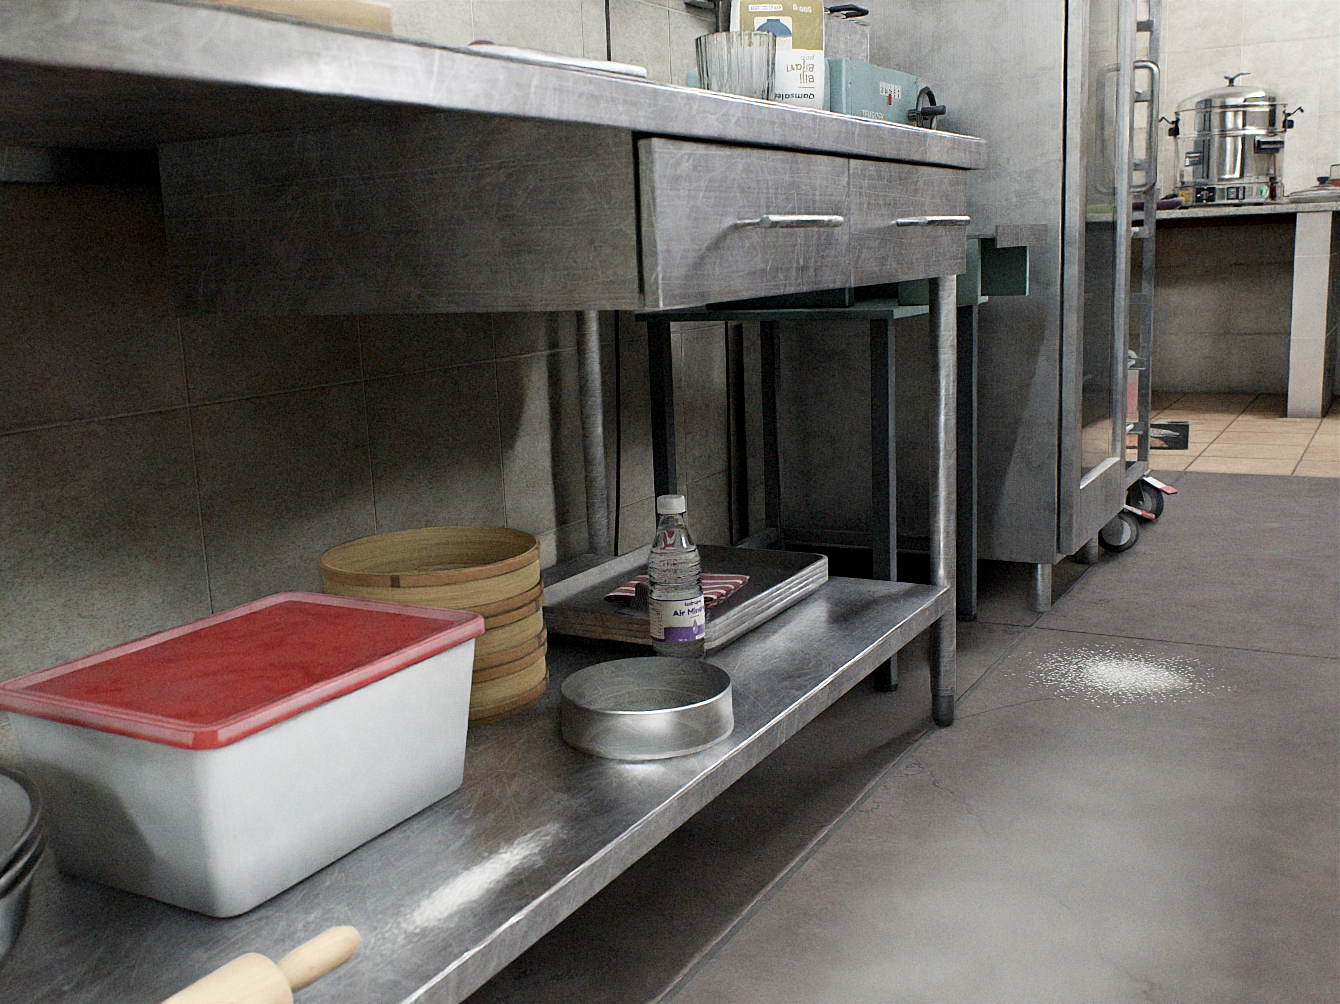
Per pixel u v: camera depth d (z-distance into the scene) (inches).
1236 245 224.66
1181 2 221.97
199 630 49.29
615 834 45.26
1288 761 70.89
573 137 44.03
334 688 42.17
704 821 66.47
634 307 44.08
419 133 47.13
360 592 54.98
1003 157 95.36
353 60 30.18
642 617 64.71
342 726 43.17
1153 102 106.41
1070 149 93.18
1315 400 195.69
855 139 56.37
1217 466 159.60
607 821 46.33
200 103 41.54
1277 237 221.37
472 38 77.86
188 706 40.73
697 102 44.22
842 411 105.16
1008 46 93.78
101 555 57.88
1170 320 232.06
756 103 48.07
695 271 45.27
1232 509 134.90
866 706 82.00
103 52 24.55
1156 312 232.95
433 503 77.23
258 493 65.51
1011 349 97.63
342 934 36.22
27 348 54.25
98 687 42.98
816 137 52.83
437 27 75.10
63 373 55.75
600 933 55.94
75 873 43.67
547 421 86.83
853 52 91.03
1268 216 220.21
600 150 43.62
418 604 54.49
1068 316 95.36
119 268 57.83
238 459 64.27
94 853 42.75
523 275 46.05
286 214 50.96
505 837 45.39
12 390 53.78
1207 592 104.49
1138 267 233.10
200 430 62.17
